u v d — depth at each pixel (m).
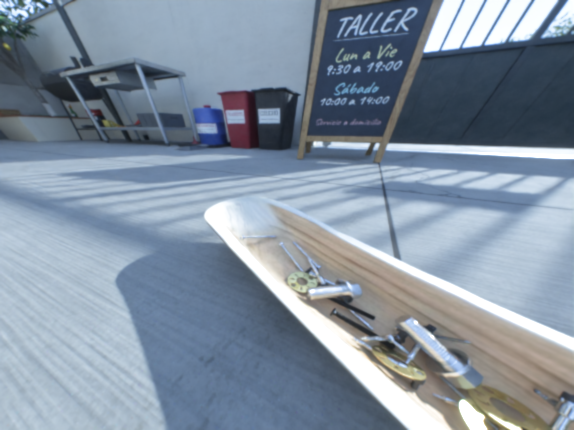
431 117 1.538
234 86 2.043
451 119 1.498
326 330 0.125
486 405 0.119
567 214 0.439
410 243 0.325
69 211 0.444
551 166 1.016
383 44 0.859
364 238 0.339
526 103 1.298
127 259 0.282
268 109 1.503
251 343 0.173
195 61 2.036
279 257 0.247
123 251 0.301
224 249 0.307
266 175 0.792
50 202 0.496
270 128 1.605
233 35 1.751
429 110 1.515
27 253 0.295
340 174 0.816
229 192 0.580
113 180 0.707
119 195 0.550
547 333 0.123
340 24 0.868
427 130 1.601
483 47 1.211
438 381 0.136
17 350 0.166
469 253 0.299
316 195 0.557
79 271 0.258
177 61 2.113
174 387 0.143
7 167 0.929
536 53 1.158
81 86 2.248
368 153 1.402
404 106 1.560
